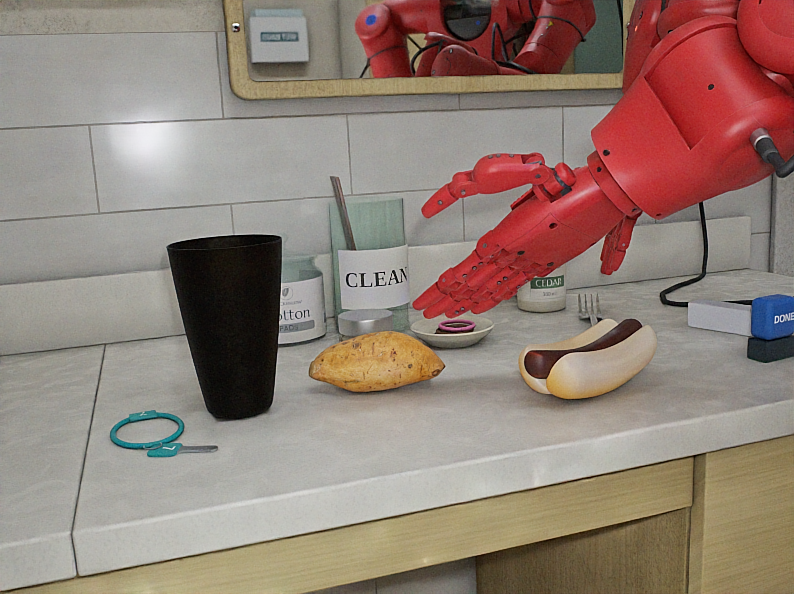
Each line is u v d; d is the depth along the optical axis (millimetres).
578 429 573
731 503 631
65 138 870
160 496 496
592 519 604
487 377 709
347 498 504
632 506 615
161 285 914
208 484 510
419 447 555
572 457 553
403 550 557
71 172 878
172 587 508
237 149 931
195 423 627
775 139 477
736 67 482
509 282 635
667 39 507
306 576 537
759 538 647
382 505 512
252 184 943
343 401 663
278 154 947
